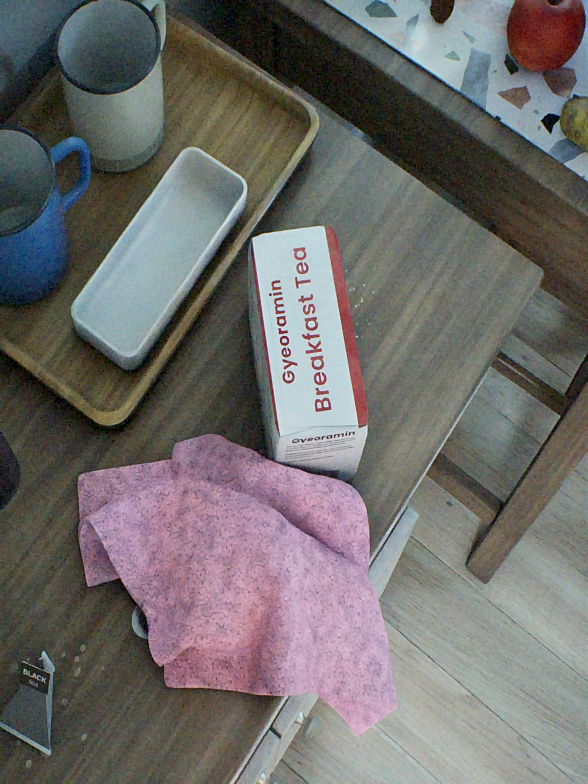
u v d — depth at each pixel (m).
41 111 0.761
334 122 0.773
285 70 0.986
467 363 0.703
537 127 0.827
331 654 0.635
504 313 0.716
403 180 0.754
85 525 0.635
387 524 0.669
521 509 1.250
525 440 1.558
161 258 0.724
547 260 0.915
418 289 0.724
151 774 0.617
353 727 0.729
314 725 1.125
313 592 0.622
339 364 0.618
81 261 0.730
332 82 0.950
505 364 1.393
